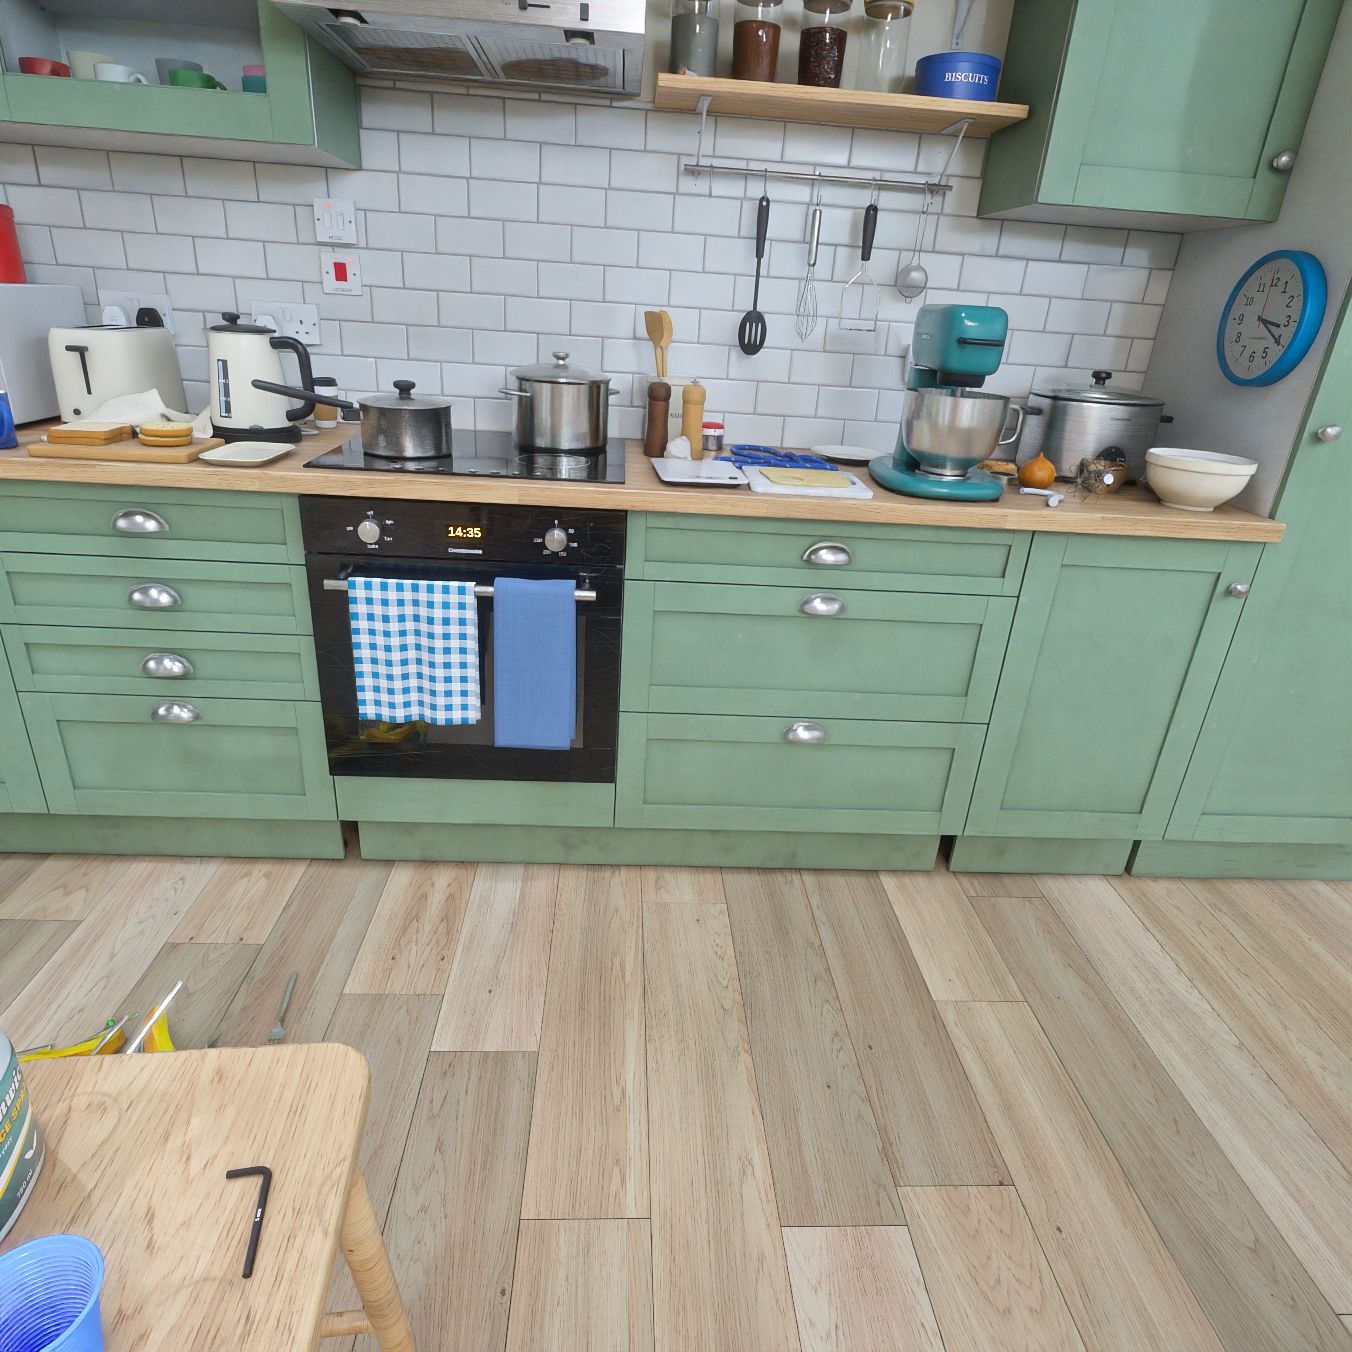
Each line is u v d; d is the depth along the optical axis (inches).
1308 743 76.52
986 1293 47.35
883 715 72.81
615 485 63.56
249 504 62.99
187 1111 25.76
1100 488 73.03
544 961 68.65
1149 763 76.49
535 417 72.78
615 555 64.83
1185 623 71.11
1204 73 64.16
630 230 77.23
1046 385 84.52
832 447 83.83
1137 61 63.63
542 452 73.20
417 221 76.01
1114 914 78.77
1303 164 65.82
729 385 82.98
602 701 69.70
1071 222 77.48
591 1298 45.85
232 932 69.43
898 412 84.83
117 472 60.09
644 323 80.35
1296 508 67.27
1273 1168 55.62
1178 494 68.00
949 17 72.17
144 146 69.18
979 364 62.98
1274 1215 52.63
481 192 75.36
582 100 73.01
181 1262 21.85
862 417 84.85
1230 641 71.66
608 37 56.90
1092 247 79.70
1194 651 71.98
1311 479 66.38
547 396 71.83
